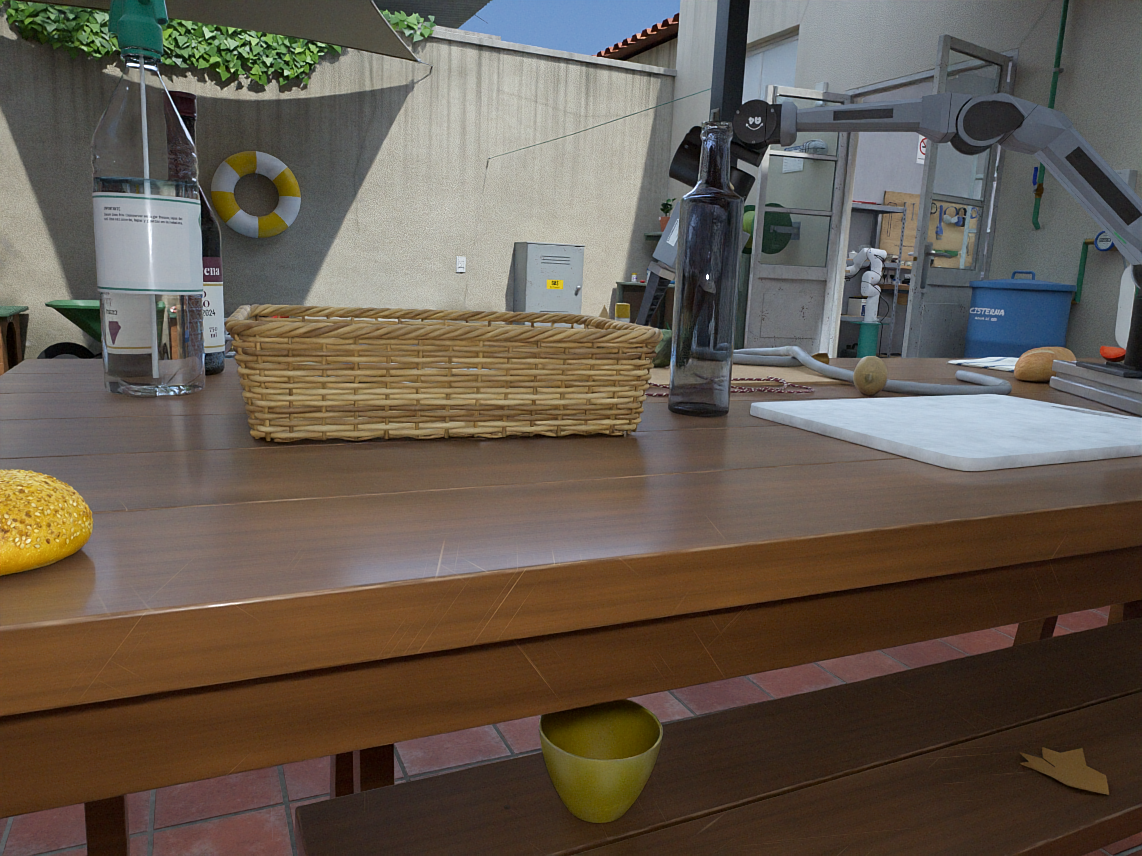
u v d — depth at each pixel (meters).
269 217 5.673
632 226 6.964
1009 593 0.597
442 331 0.607
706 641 0.490
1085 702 0.902
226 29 5.446
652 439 0.686
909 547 0.478
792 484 0.555
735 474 0.576
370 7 4.879
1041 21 3.946
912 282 3.986
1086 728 0.848
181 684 0.324
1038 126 0.991
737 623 0.497
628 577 0.401
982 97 0.999
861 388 1.013
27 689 0.302
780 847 0.649
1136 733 0.843
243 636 0.331
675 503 0.496
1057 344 3.701
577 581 0.390
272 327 0.570
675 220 1.140
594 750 0.722
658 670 0.479
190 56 5.404
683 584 0.416
